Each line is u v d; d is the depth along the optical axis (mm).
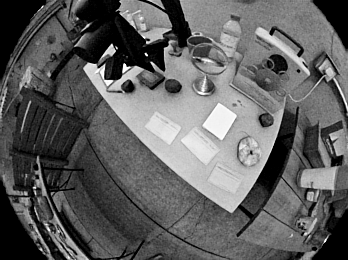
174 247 706
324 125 208
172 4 182
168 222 825
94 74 464
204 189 270
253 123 312
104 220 818
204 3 273
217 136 297
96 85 427
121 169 1016
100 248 609
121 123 1169
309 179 152
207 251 653
